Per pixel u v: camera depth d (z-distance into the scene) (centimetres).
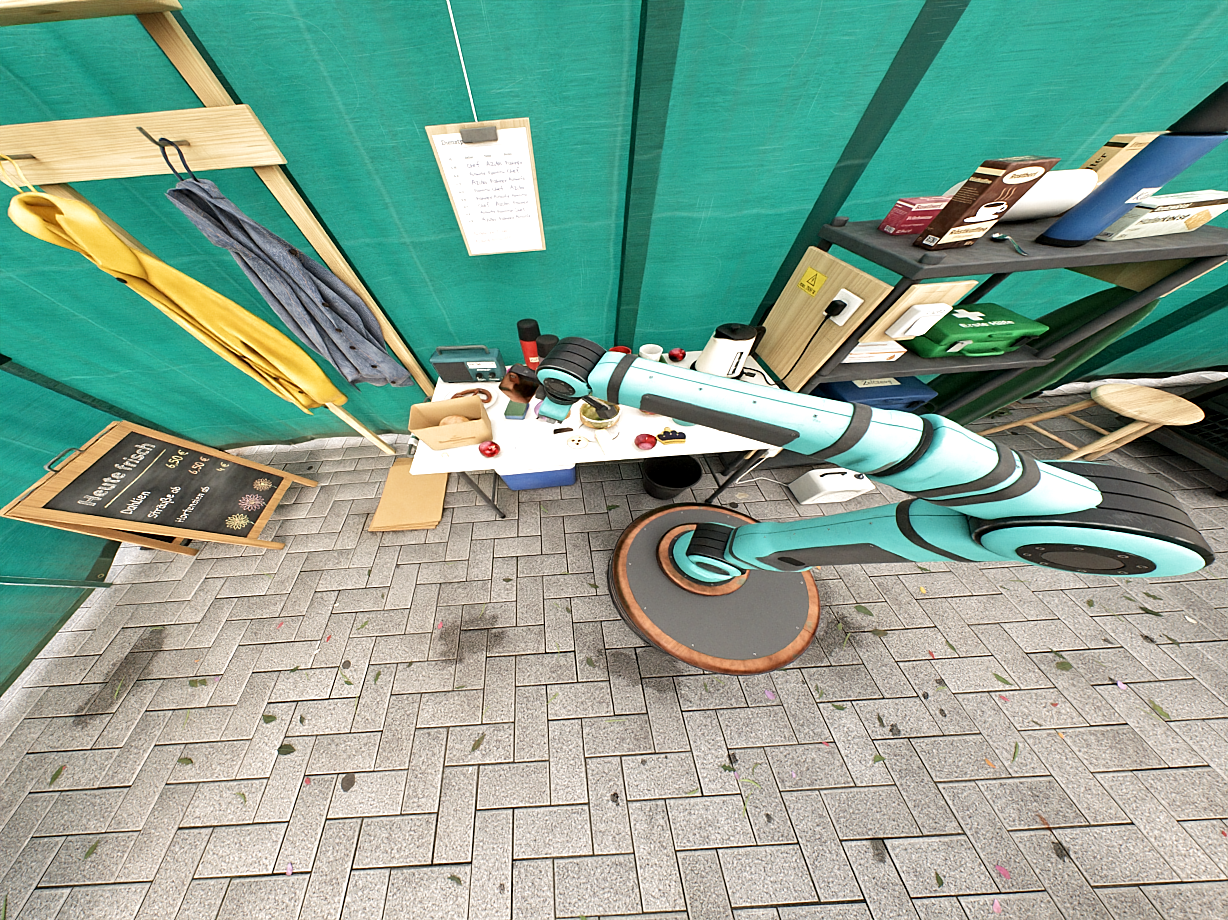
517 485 162.4
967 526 36.9
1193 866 80.1
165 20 53.0
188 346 129.0
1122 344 154.8
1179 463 156.8
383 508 162.6
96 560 144.6
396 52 67.0
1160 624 113.8
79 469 106.6
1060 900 78.0
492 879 85.1
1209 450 140.6
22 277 101.2
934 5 63.9
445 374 117.2
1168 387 190.6
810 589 92.1
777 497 157.2
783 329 105.2
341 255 90.0
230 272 102.0
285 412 171.7
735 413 34.8
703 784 94.4
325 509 168.2
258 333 102.7
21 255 95.4
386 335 113.5
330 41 64.3
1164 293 75.6
